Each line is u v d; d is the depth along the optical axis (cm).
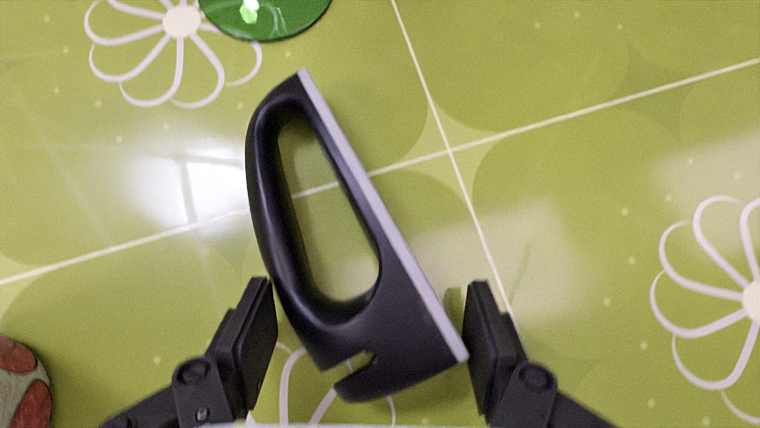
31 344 17.0
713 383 16.9
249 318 13.3
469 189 18.9
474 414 16.5
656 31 21.0
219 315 17.4
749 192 18.9
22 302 17.4
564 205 18.7
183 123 19.5
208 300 17.5
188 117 19.6
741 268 18.1
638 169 19.2
